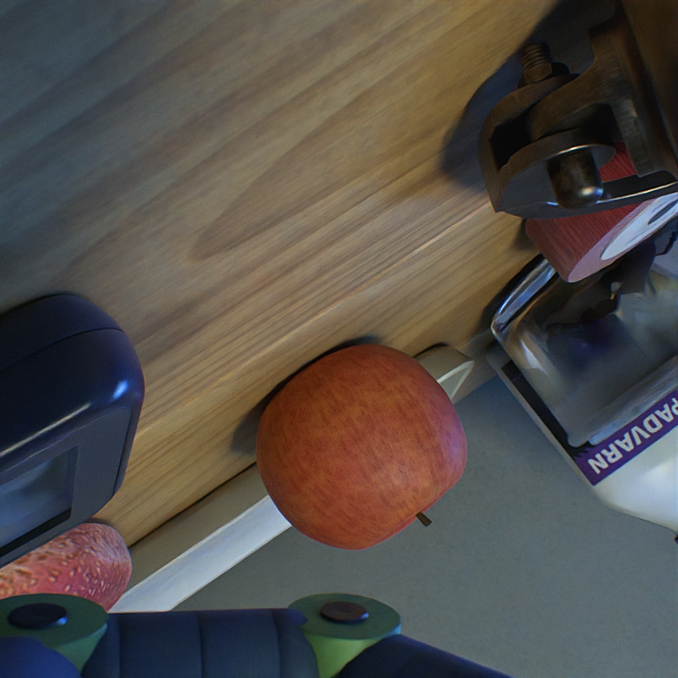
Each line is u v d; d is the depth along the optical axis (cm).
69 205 13.2
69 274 14.9
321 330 26.8
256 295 21.0
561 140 17.5
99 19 10.4
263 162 15.7
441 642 59.6
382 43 14.8
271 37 12.8
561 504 62.2
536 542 61.4
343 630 11.5
